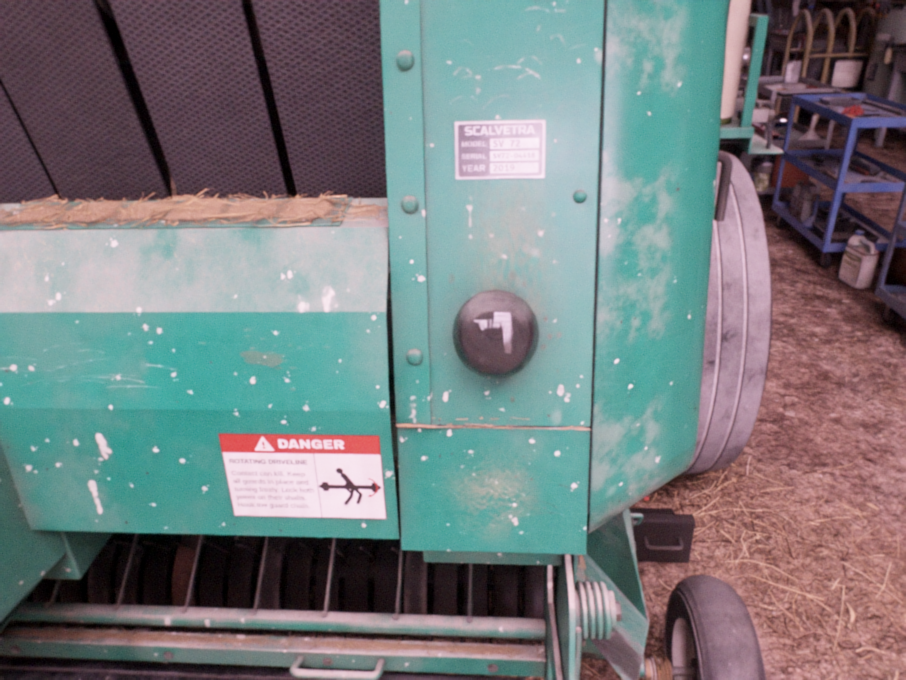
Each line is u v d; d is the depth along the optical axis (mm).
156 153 1494
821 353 3182
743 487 2372
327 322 794
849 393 2874
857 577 2003
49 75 964
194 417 832
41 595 1563
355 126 991
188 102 993
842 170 3762
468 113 759
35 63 954
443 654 1220
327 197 859
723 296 1811
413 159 769
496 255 794
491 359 813
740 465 2478
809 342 3281
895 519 2208
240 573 1531
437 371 833
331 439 830
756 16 1913
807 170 4187
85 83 970
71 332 821
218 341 809
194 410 828
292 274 804
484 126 760
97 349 823
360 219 810
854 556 2075
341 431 825
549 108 751
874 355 3149
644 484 926
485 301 779
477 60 745
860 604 1918
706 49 834
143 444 854
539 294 801
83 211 864
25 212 871
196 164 1061
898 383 2929
